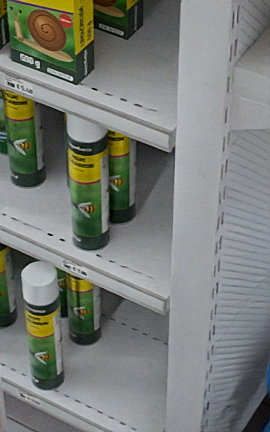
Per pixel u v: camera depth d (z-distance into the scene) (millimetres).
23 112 1970
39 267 2049
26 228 2021
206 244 1684
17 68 1760
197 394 1931
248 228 1808
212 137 1543
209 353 1863
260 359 2195
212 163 1574
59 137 2199
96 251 1978
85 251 1977
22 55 1751
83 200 1895
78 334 2283
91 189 1877
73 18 1646
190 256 1719
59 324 2121
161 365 2272
